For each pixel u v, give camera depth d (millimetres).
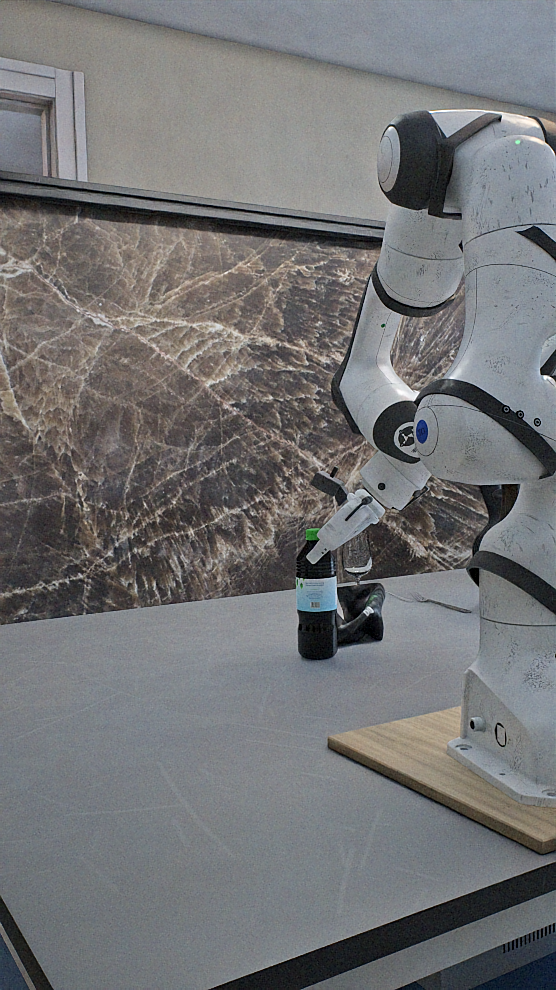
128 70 2407
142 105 2430
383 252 1145
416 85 2876
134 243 1851
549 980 1511
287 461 2059
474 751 901
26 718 1126
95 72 2363
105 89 2378
